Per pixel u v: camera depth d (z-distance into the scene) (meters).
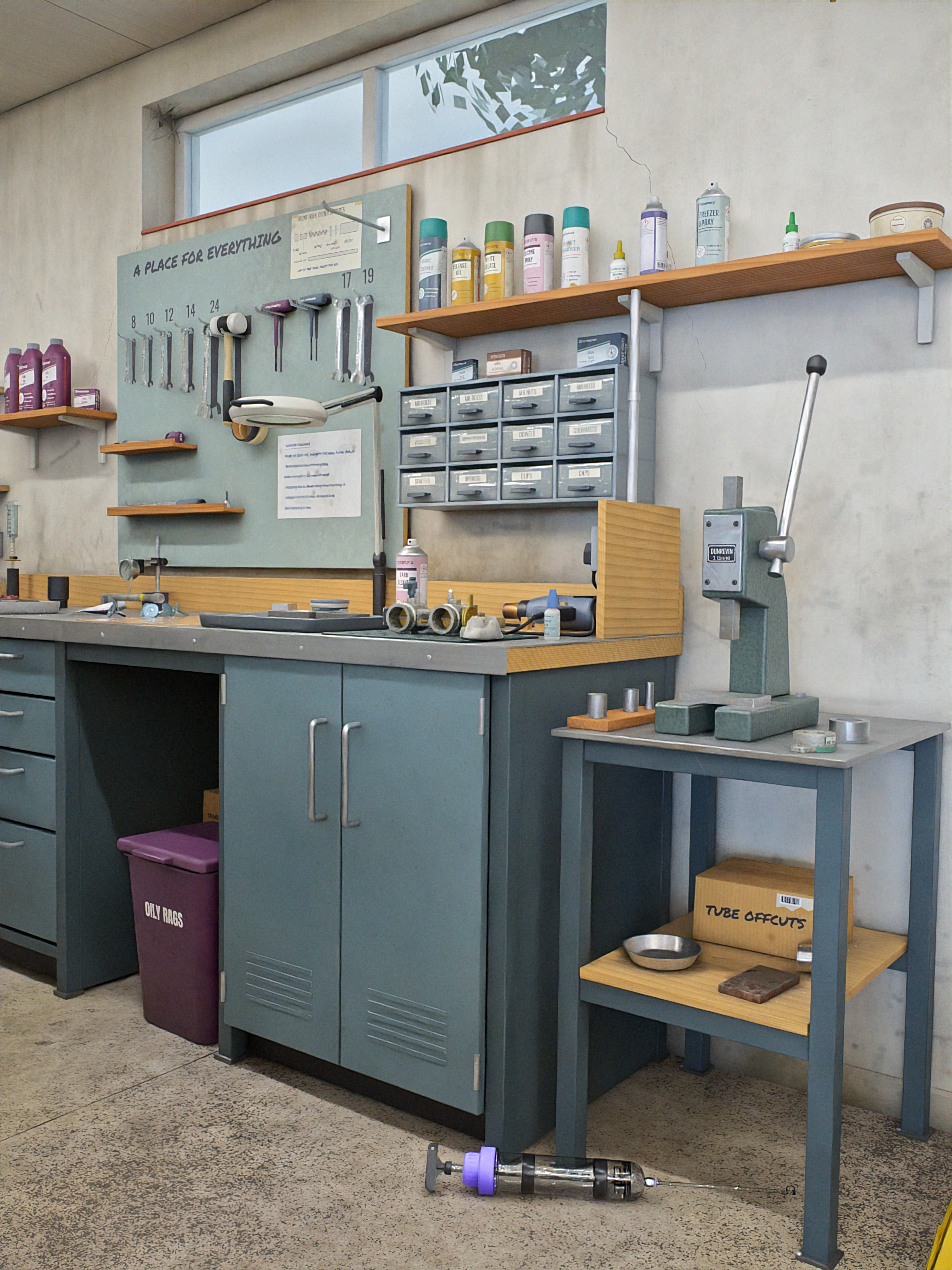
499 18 2.778
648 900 2.344
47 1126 2.089
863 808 2.192
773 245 2.262
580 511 2.548
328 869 2.152
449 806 1.973
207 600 3.258
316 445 2.976
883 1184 1.927
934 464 2.093
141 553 3.425
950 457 2.076
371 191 2.884
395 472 2.819
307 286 2.978
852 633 2.194
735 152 2.302
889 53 2.116
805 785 1.691
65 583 3.416
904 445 2.124
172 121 3.504
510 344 2.646
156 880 2.500
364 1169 1.955
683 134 2.369
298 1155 1.999
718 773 1.774
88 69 3.511
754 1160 2.002
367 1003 2.103
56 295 3.703
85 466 3.639
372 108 3.030
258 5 3.102
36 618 2.705
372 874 2.085
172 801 2.943
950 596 2.084
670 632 2.351
